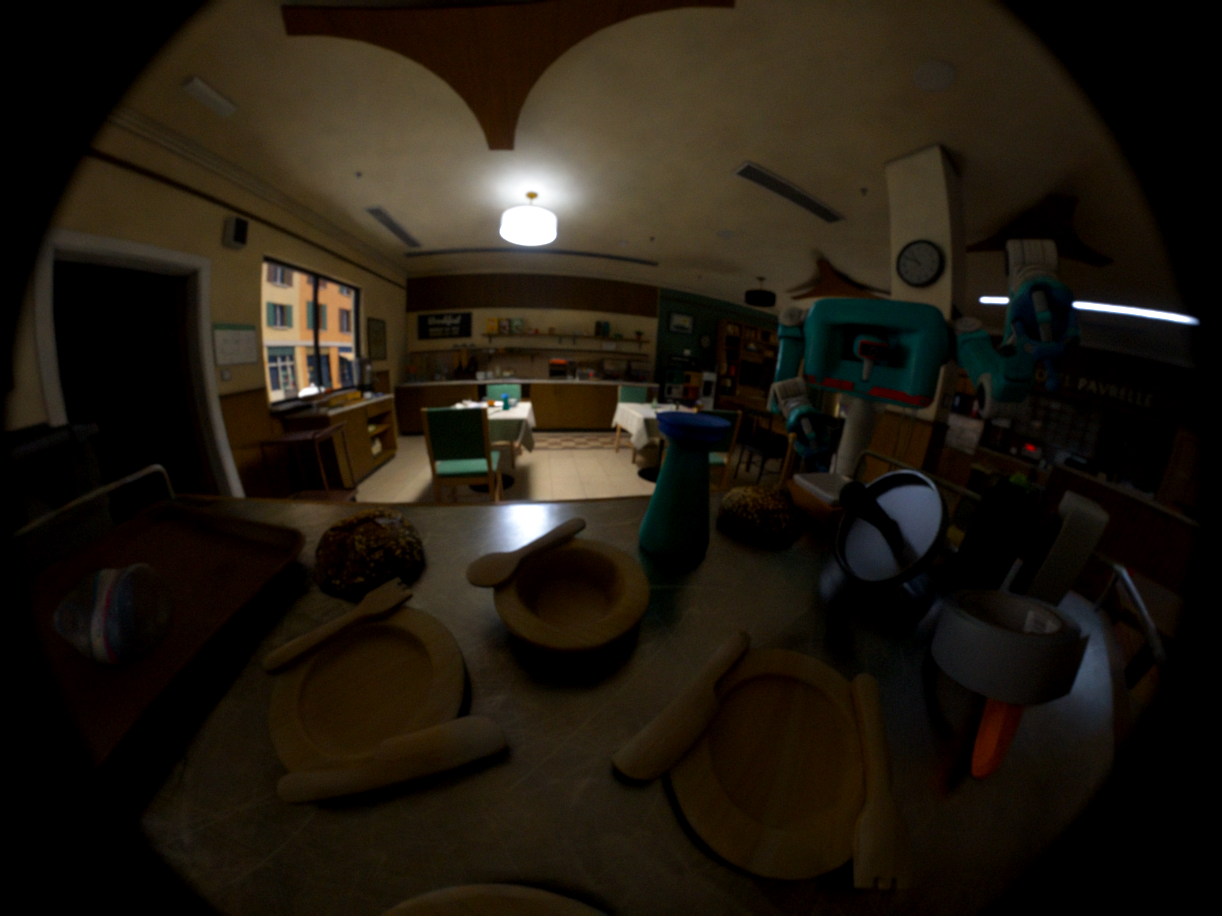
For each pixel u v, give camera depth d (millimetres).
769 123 898
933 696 82
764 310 5395
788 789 66
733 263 3342
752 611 193
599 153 1448
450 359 4437
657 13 368
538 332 4515
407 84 590
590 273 4456
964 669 72
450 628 164
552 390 4407
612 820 66
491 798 70
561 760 94
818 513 316
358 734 76
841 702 98
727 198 1844
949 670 83
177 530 130
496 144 1202
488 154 1367
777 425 2778
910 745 63
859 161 900
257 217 855
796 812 55
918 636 131
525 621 152
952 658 84
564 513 338
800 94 619
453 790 69
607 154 1458
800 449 434
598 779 85
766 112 822
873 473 1397
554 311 4598
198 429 864
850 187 1175
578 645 139
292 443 1375
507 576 181
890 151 694
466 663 141
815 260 2572
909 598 165
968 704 63
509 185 1821
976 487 1758
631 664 154
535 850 51
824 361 688
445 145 1173
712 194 1831
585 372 4749
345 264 2166
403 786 63
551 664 150
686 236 2768
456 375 4453
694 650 163
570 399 4520
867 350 545
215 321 814
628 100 926
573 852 52
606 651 163
